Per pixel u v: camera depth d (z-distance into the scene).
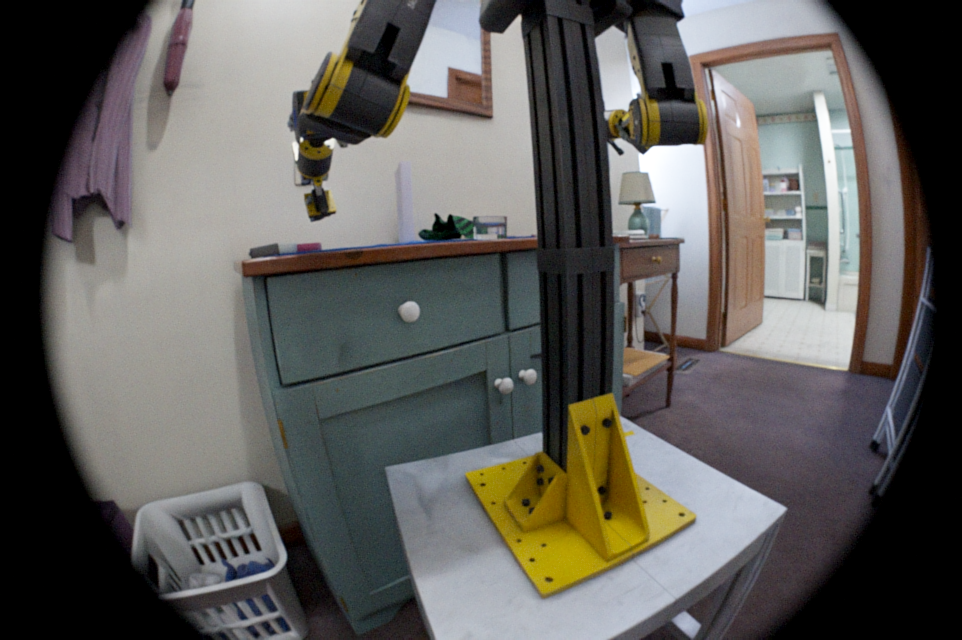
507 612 0.285
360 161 0.947
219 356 0.753
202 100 0.659
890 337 1.356
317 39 0.816
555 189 0.378
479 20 0.381
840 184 3.206
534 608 0.287
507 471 0.527
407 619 0.649
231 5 0.642
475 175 1.193
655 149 2.482
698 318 2.420
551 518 0.404
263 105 0.761
